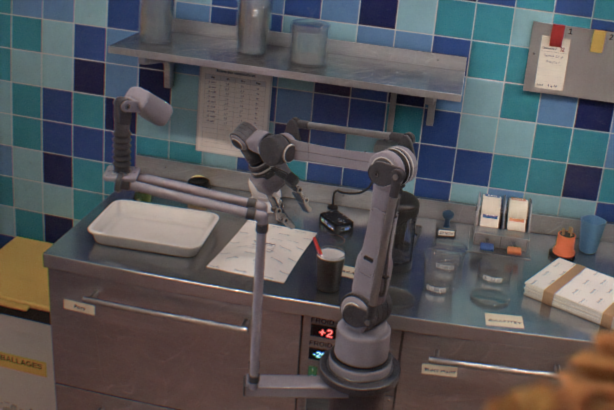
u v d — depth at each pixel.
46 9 2.388
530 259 2.245
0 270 2.289
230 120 2.423
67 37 2.404
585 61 2.296
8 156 2.509
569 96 2.322
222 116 2.422
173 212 2.178
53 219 2.549
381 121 2.399
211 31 2.356
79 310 1.958
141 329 1.957
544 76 2.312
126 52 2.116
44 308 2.155
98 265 1.902
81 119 2.461
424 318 1.880
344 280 2.007
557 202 2.421
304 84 2.389
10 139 2.495
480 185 2.424
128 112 1.434
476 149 2.400
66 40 2.406
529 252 2.284
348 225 2.277
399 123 2.397
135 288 1.931
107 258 1.936
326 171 2.445
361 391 1.580
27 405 2.266
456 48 2.336
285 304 1.889
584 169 2.393
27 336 2.196
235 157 2.455
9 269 2.304
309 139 2.426
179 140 2.454
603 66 2.296
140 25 2.380
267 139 1.667
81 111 2.455
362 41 2.349
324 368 1.630
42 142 2.489
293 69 2.120
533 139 2.382
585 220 2.346
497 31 2.317
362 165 1.595
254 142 1.697
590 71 2.302
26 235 2.570
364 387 1.585
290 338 1.932
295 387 1.588
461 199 2.438
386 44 2.346
